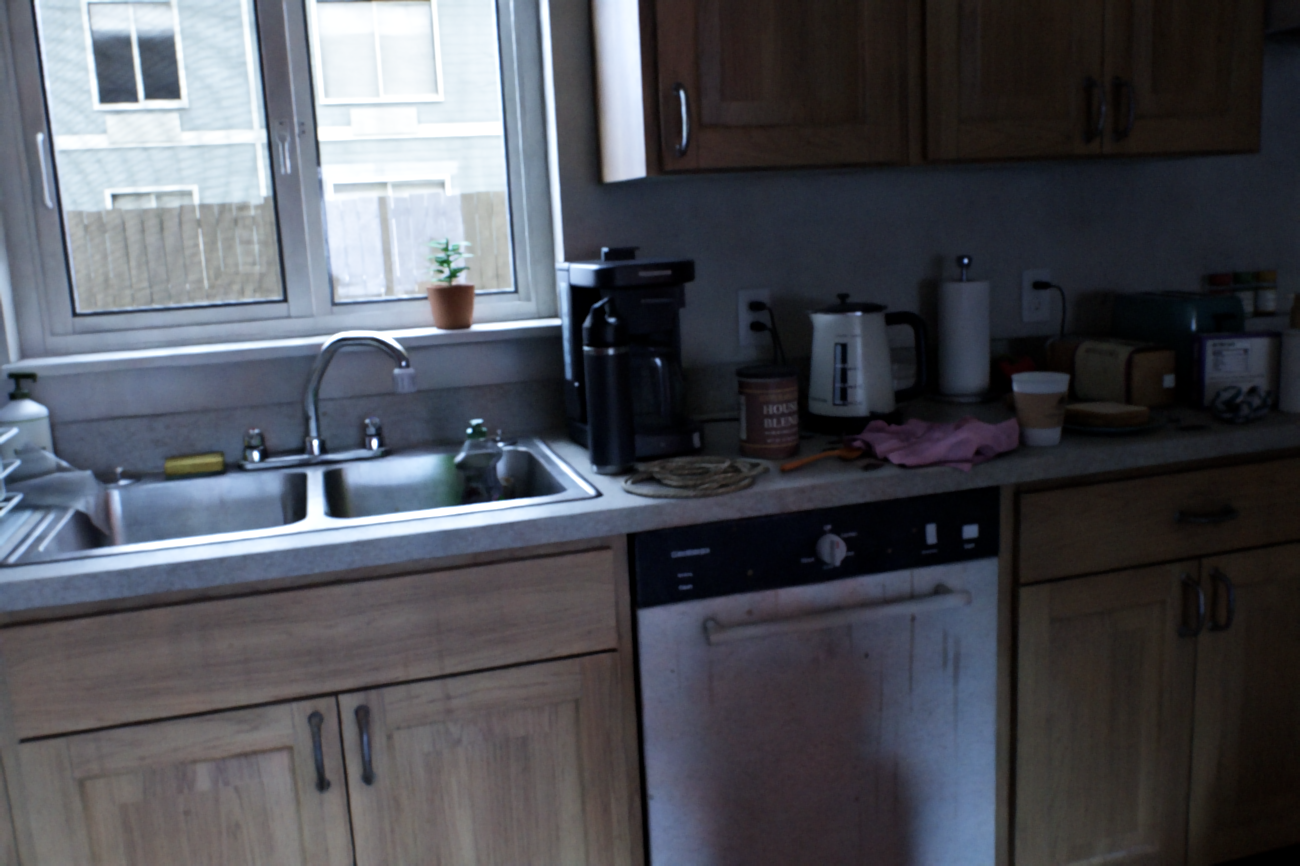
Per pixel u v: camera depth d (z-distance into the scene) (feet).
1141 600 6.160
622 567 5.342
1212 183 8.251
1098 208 8.011
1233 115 6.906
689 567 5.374
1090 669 6.142
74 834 4.765
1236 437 6.074
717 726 5.569
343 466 6.361
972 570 5.841
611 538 5.303
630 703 5.467
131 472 6.419
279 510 6.292
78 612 4.690
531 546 5.199
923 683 5.868
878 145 6.271
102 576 4.564
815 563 5.561
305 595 4.879
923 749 5.936
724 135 6.015
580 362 6.464
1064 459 5.782
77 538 5.587
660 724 5.479
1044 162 6.979
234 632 4.819
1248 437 6.097
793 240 7.398
